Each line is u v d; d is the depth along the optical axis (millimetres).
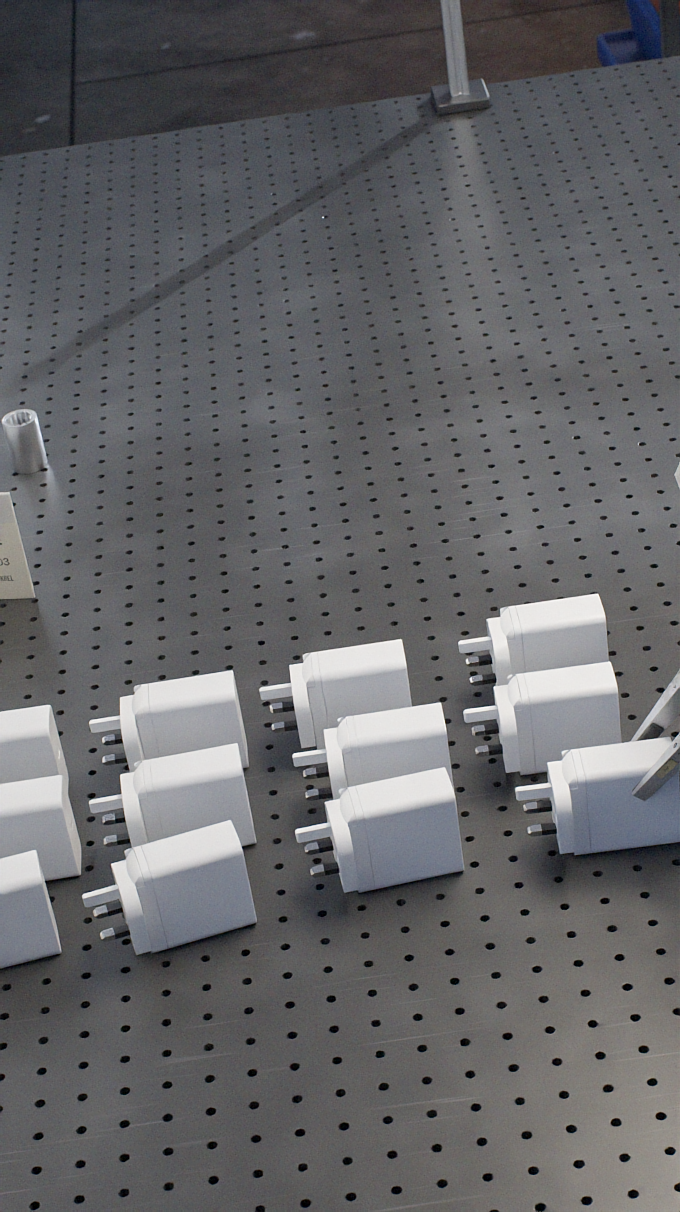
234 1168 1216
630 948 1318
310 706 1488
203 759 1415
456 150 2333
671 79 2422
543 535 1701
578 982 1300
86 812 1491
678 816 1374
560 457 1793
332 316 2052
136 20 5461
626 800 1364
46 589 1727
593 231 2130
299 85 4960
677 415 1824
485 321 2005
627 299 2005
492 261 2104
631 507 1718
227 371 1989
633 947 1319
